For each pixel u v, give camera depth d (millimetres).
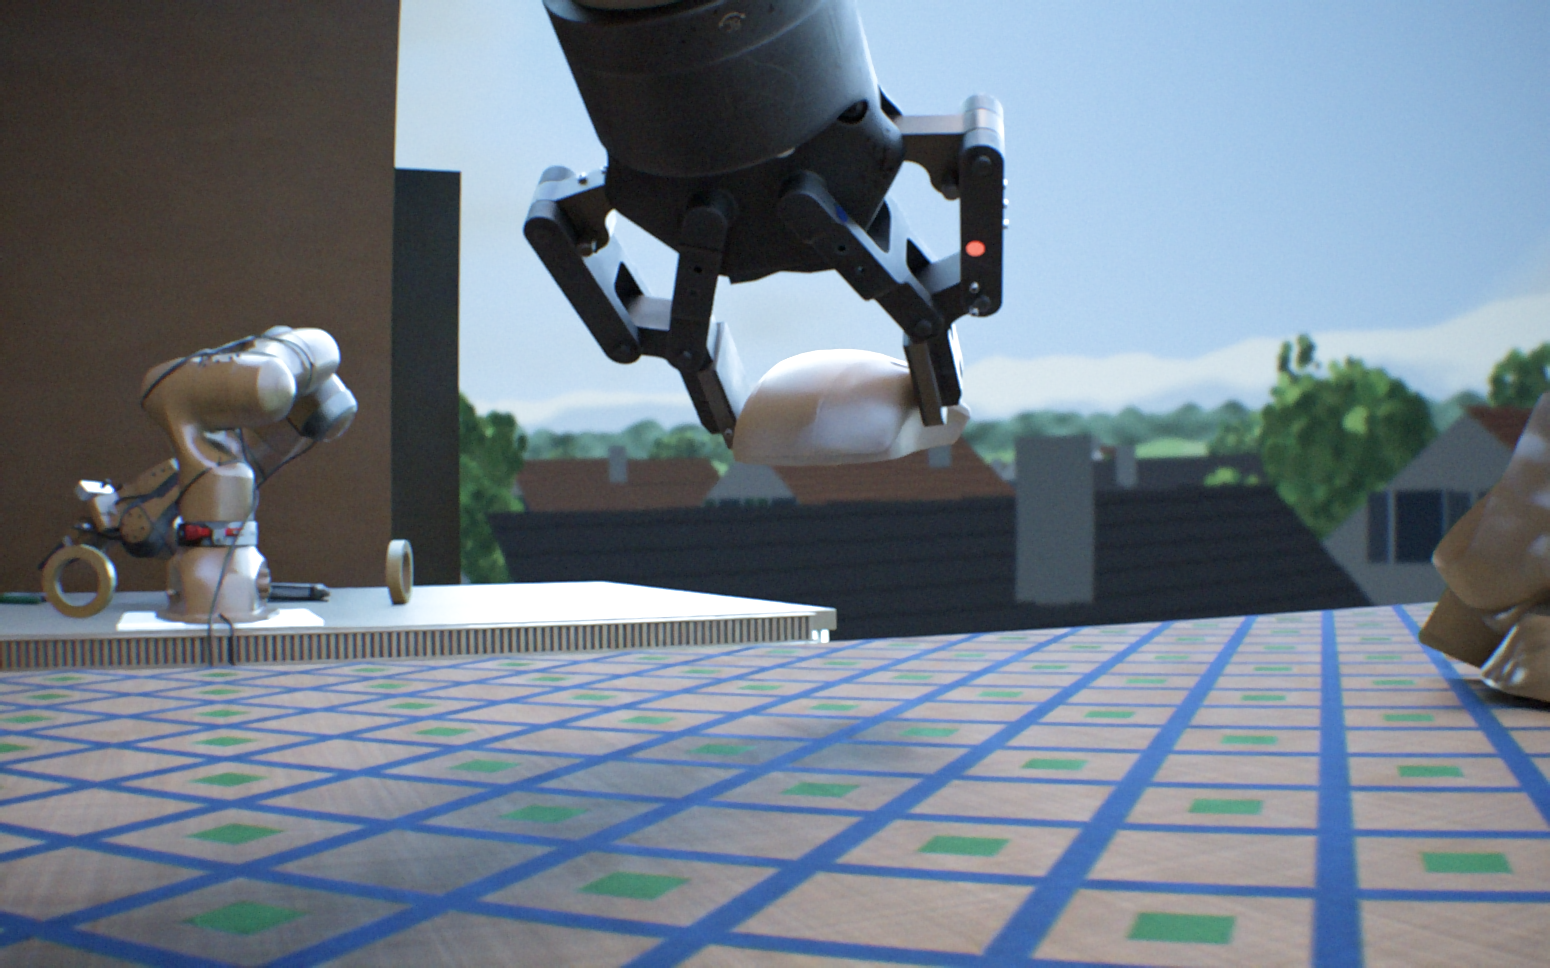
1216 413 13918
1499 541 455
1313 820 303
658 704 537
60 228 3164
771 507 16251
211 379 1954
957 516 15425
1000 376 15174
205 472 1952
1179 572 14097
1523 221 11679
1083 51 14145
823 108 336
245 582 1911
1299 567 13335
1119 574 14460
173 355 3267
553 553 16845
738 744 437
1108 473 14589
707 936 230
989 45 14623
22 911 230
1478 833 279
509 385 16921
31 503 3126
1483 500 468
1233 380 13809
